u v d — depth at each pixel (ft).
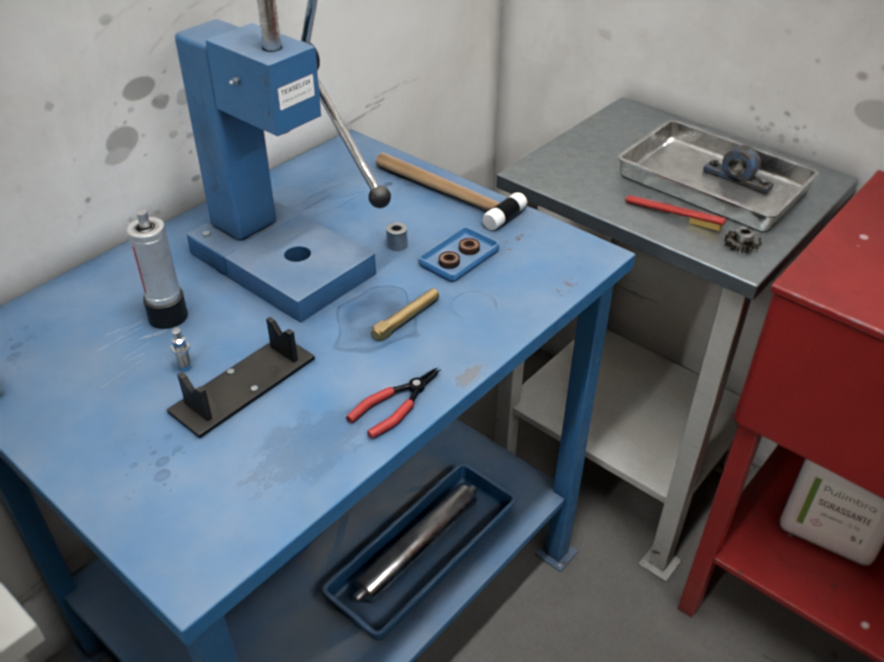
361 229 4.786
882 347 3.918
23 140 4.028
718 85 5.589
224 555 3.152
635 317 7.090
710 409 5.126
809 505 5.365
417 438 3.615
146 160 4.611
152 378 3.868
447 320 4.186
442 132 6.537
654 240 4.714
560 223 4.838
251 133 4.189
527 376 7.793
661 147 5.497
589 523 6.553
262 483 3.411
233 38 3.762
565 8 6.071
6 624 2.639
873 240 4.425
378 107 5.859
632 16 5.754
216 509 3.312
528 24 6.350
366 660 4.929
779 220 4.874
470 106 6.668
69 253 4.491
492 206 4.845
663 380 6.713
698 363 6.881
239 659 4.928
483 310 4.245
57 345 4.037
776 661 5.684
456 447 6.179
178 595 3.022
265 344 4.047
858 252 4.342
